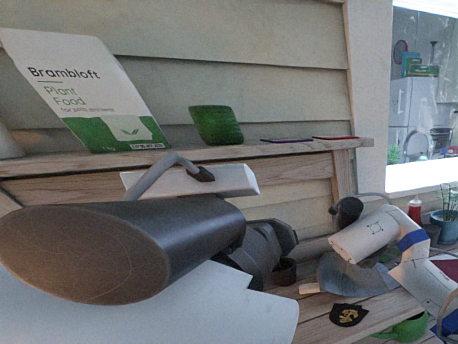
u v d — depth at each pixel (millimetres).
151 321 81
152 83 415
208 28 403
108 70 320
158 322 81
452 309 336
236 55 436
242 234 141
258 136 541
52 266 58
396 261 782
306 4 443
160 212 72
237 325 93
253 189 196
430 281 338
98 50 308
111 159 346
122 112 349
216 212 108
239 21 415
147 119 367
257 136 540
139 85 409
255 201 627
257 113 507
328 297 633
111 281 63
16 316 67
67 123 330
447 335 337
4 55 336
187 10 382
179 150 378
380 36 514
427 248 349
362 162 691
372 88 574
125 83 334
